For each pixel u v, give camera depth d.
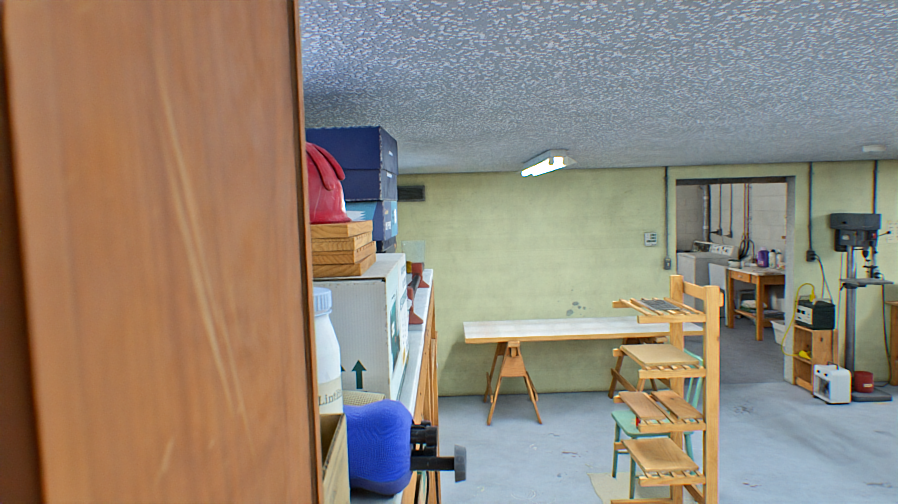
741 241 9.368
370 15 0.958
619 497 3.820
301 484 0.312
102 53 0.140
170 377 0.169
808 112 2.270
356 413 0.704
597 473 4.165
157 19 0.168
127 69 0.151
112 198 0.143
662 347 3.455
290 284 0.303
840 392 5.342
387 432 0.676
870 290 5.918
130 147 0.152
